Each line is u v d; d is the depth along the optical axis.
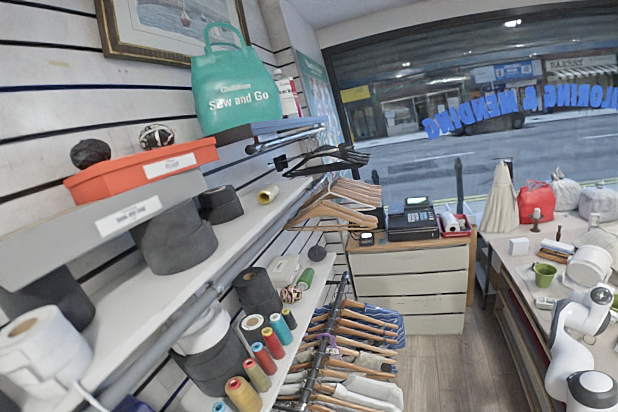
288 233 1.245
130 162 0.354
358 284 1.783
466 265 1.464
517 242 1.295
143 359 0.266
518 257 1.302
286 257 1.049
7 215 0.291
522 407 1.016
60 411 0.164
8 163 0.297
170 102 0.654
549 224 1.532
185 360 0.458
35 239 0.219
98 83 0.455
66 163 0.391
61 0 0.356
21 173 0.316
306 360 0.883
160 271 0.416
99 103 0.459
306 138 1.547
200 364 0.460
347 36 1.932
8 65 0.287
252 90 0.695
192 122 0.732
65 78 0.387
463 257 1.452
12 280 0.189
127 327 0.284
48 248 0.231
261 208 0.707
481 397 1.181
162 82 0.629
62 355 0.192
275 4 1.261
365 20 1.833
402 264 1.609
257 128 0.579
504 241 1.499
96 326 0.293
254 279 0.748
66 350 0.198
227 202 0.657
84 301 0.313
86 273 0.400
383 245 1.619
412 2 1.645
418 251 1.538
